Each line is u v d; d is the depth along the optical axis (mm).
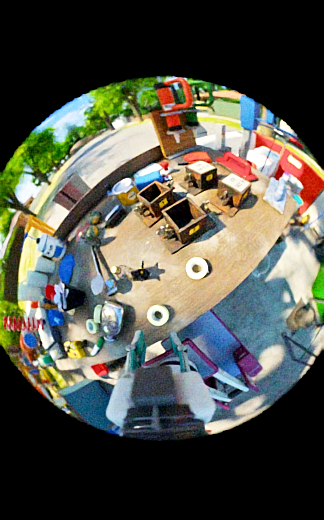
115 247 393
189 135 396
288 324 623
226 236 299
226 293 260
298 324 513
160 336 271
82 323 347
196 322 778
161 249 342
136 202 432
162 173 434
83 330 338
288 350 487
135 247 369
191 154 418
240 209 308
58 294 296
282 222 250
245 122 202
